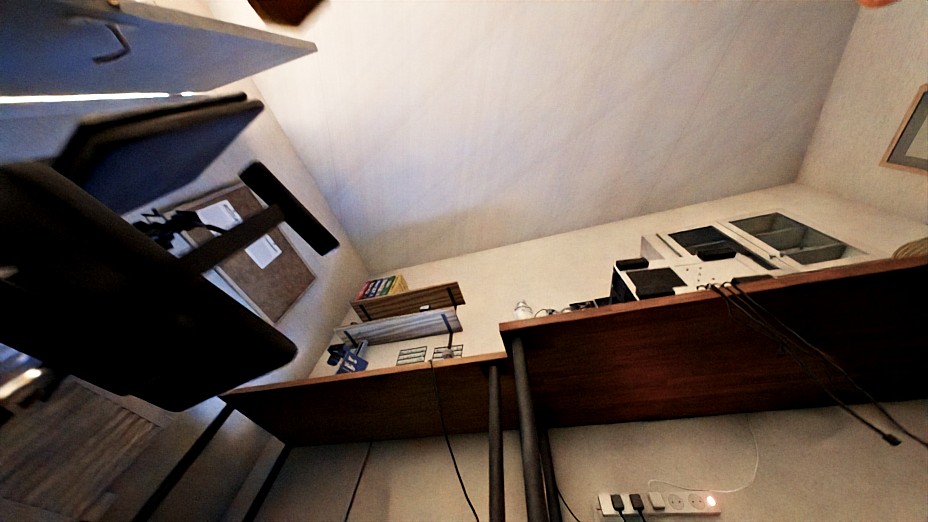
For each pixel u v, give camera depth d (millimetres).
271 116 2069
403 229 2606
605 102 1937
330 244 633
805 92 1845
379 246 2730
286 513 1236
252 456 1479
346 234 2671
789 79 1810
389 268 2881
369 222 2583
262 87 1997
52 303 399
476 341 1755
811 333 799
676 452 1026
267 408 1246
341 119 2090
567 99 1939
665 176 2203
